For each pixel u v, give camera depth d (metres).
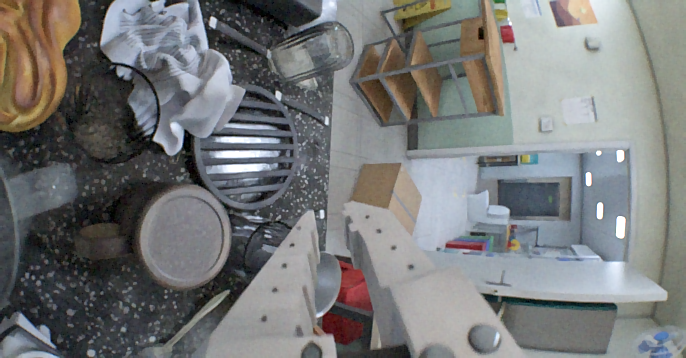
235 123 0.327
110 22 0.198
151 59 0.215
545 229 4.555
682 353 0.451
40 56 0.132
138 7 0.223
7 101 0.117
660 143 1.154
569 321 1.127
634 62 1.287
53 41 0.141
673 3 0.594
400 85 2.037
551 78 1.814
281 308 0.066
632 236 1.274
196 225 0.193
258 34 0.350
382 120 2.316
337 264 0.318
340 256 1.764
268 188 0.345
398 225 0.092
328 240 1.769
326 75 0.456
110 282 0.208
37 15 0.120
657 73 1.098
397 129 2.522
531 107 1.932
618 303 1.263
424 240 3.009
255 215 0.347
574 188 4.235
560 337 1.140
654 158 1.194
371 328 0.826
